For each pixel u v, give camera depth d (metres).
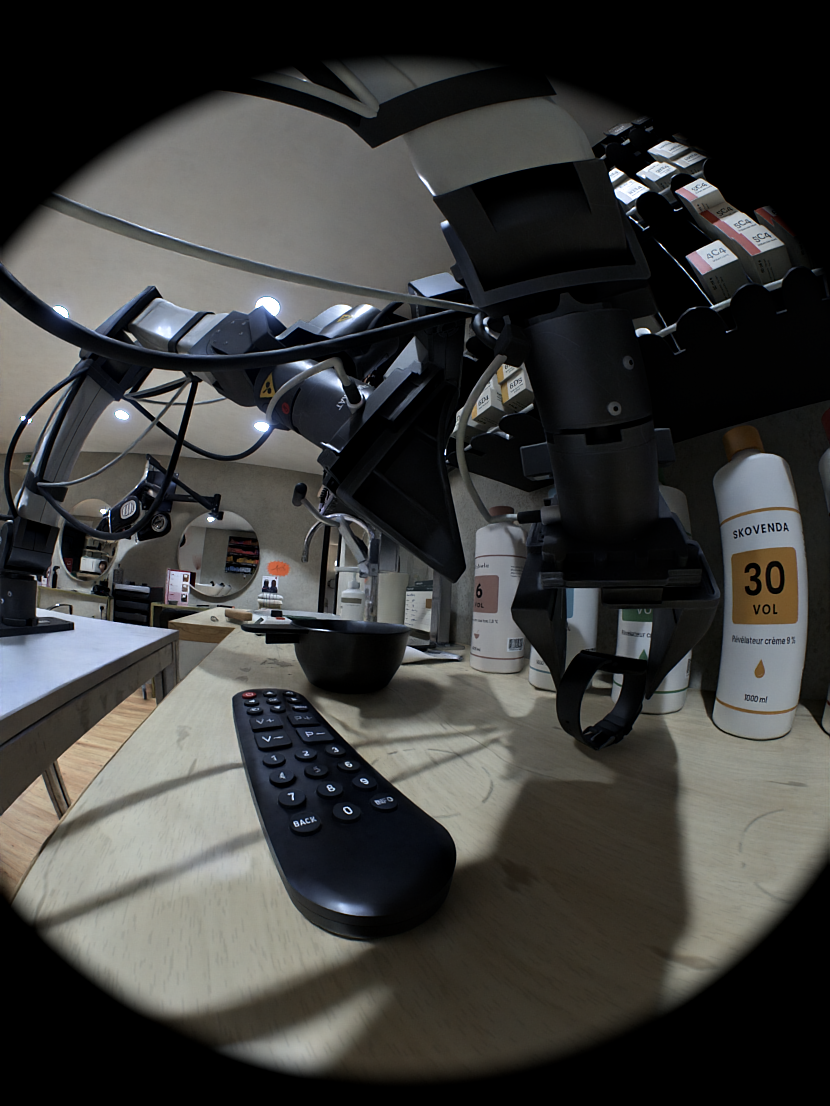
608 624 0.344
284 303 0.883
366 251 0.664
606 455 0.100
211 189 0.261
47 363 0.610
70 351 0.651
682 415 0.203
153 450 2.047
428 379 0.151
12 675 0.083
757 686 0.093
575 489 0.120
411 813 0.078
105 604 1.858
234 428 1.895
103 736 0.997
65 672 0.135
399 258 0.697
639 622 0.203
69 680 0.127
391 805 0.079
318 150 0.227
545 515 0.154
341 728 0.184
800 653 0.071
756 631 0.103
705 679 0.206
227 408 1.630
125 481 1.989
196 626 0.563
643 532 0.112
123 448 1.892
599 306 0.070
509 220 0.055
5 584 0.137
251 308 0.875
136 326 0.173
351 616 0.733
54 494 0.183
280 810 0.071
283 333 0.178
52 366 0.658
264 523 2.591
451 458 0.409
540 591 0.150
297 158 0.243
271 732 0.122
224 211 0.373
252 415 1.751
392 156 0.275
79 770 0.641
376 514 0.175
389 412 0.153
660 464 0.158
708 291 0.084
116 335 0.169
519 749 0.158
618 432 0.094
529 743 0.165
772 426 0.127
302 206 0.439
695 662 0.223
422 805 0.106
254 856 0.062
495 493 0.595
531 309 0.105
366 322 0.180
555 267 0.071
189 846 0.055
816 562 0.094
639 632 0.201
